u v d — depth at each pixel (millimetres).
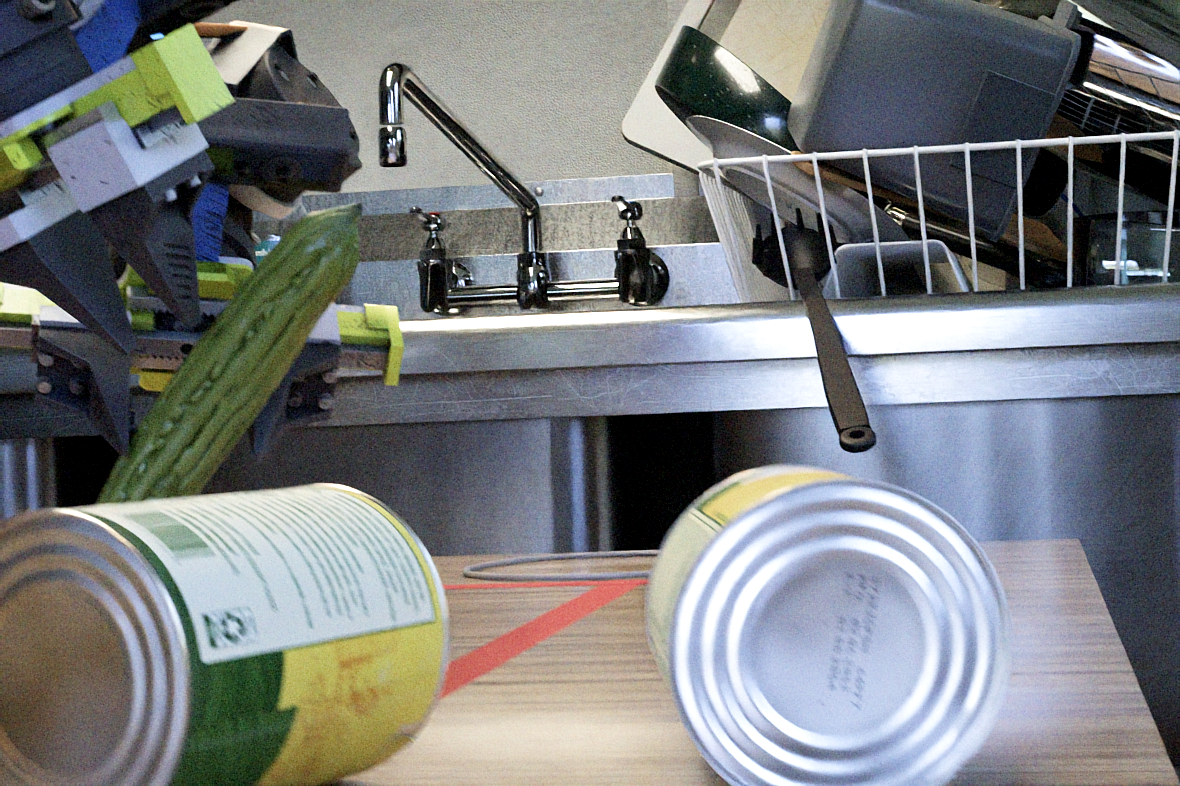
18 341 964
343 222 895
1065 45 1610
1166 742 1632
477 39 2386
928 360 1633
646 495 1777
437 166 2395
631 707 688
